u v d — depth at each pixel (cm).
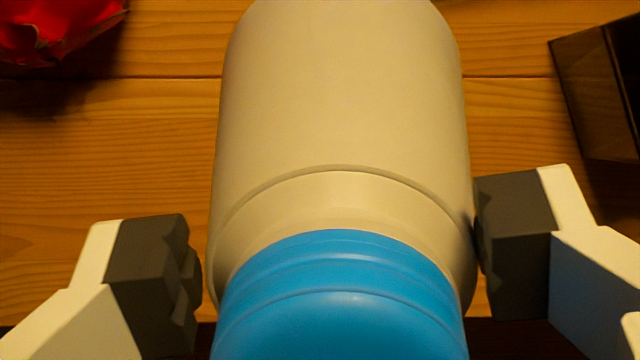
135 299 11.3
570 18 46.9
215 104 46.1
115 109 45.8
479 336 79.3
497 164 47.4
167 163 46.3
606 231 10.3
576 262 10.2
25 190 45.9
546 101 47.2
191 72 45.9
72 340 10.6
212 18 45.7
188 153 46.3
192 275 12.6
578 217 10.6
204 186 46.5
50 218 46.2
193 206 46.6
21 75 45.4
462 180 13.4
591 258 9.9
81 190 46.1
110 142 46.0
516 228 10.6
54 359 10.4
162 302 11.3
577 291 10.5
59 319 10.5
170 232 11.9
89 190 46.2
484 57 46.8
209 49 45.9
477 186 11.5
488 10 46.6
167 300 11.3
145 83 45.8
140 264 11.3
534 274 11.0
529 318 11.5
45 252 46.3
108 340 11.3
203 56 45.9
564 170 11.5
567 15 46.9
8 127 45.6
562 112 47.4
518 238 10.6
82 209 46.2
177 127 46.1
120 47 45.6
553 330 79.7
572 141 47.5
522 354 79.7
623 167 47.9
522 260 10.8
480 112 47.1
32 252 46.3
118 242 11.8
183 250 12.2
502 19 46.7
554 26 46.9
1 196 45.9
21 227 46.1
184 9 45.6
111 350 11.4
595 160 47.7
